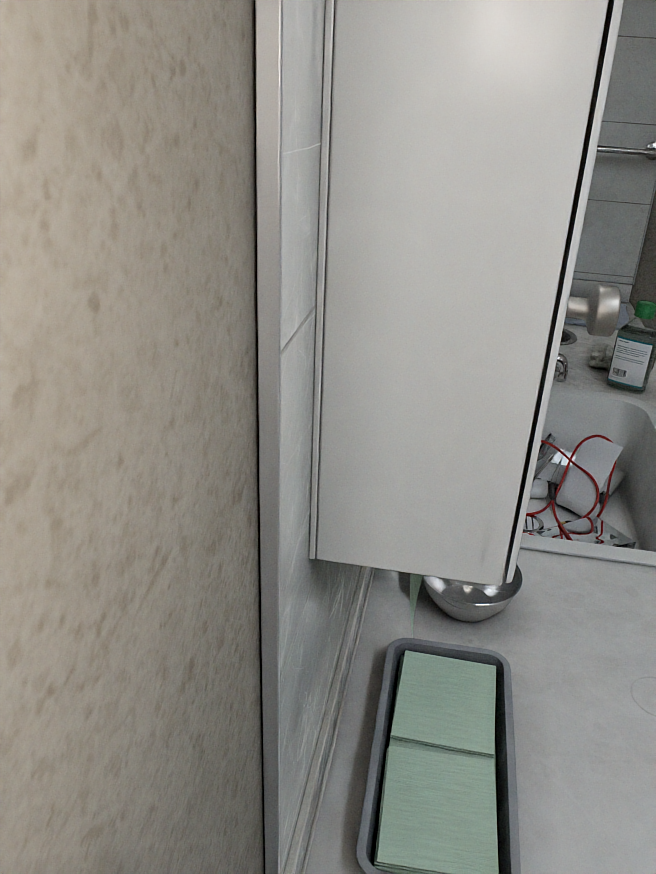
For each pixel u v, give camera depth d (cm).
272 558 34.4
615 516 126.4
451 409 37.5
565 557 92.7
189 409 22.8
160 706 23.5
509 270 33.7
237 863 38.5
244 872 40.7
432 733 64.7
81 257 15.2
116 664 19.6
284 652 39.7
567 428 139.3
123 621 19.7
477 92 30.4
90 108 14.7
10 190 12.5
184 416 22.5
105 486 17.6
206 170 21.6
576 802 61.6
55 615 15.9
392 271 34.8
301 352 34.3
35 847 16.2
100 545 17.7
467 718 66.3
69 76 13.8
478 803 58.6
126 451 18.6
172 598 23.4
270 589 35.3
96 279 15.9
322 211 34.1
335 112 31.9
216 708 30.4
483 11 29.0
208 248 22.7
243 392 28.6
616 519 125.5
